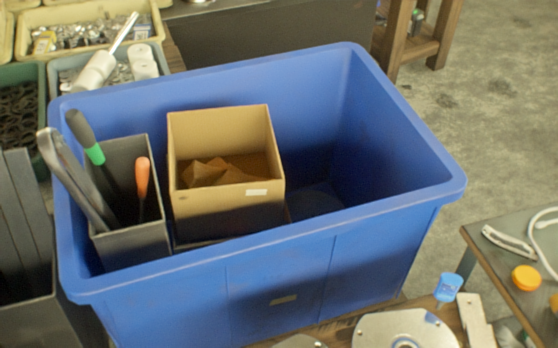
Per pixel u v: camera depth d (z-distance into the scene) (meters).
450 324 1.029
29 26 1.721
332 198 1.641
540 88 2.601
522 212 1.172
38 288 1.294
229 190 1.121
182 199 1.118
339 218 1.025
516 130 2.385
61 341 1.220
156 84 1.316
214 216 1.176
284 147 1.603
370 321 0.997
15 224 1.207
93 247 1.167
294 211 1.604
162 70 1.491
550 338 0.967
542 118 2.444
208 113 1.290
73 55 1.523
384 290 1.407
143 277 0.929
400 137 1.280
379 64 2.549
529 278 1.037
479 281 1.837
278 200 1.170
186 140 1.342
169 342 1.209
